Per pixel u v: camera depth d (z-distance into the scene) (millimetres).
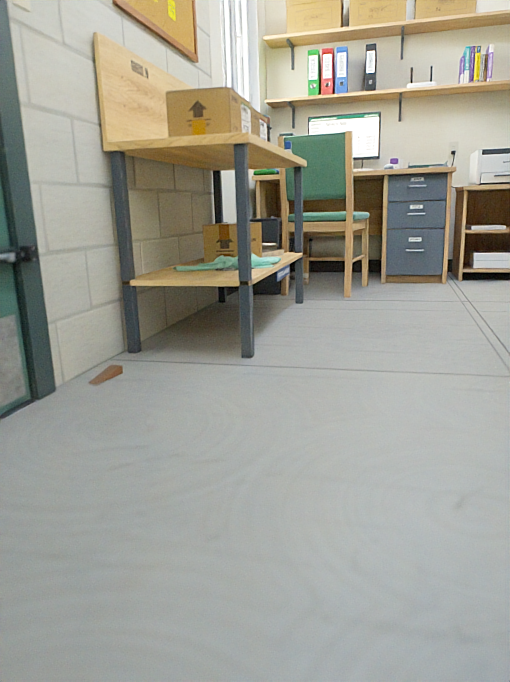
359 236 4251
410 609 707
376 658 632
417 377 1651
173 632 680
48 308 1596
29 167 1494
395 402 1448
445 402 1437
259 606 720
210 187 2965
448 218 3440
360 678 606
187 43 2553
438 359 1835
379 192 4012
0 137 1377
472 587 743
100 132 1846
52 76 1581
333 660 631
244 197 1787
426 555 814
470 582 753
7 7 1373
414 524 894
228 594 744
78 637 677
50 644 667
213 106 1770
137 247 2139
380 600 724
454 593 733
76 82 1700
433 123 3930
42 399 1556
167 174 2401
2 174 1401
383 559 808
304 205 4168
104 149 1844
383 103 3979
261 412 1406
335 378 1665
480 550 822
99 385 1667
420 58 3850
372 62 3701
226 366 1828
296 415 1378
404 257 3563
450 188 3395
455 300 2934
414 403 1436
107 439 1267
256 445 1211
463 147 3921
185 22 2522
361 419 1340
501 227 3553
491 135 3858
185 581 773
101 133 1852
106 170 1892
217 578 777
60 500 1003
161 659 640
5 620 709
